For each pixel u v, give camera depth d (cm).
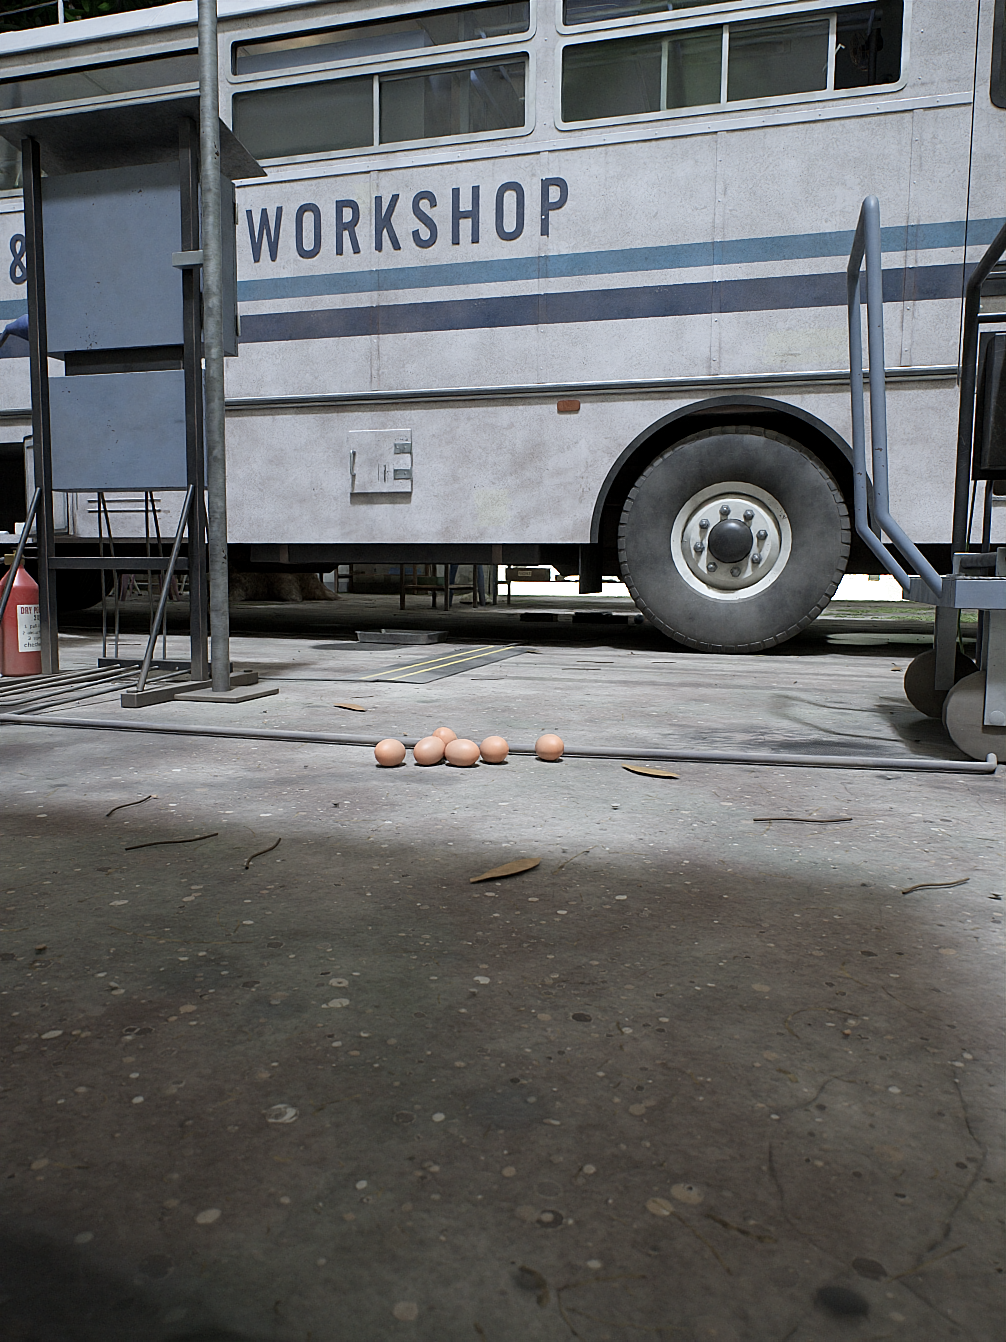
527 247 369.5
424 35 382.5
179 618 612.8
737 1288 40.7
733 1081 57.4
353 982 70.7
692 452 362.7
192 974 71.8
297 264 396.0
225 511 226.5
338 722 193.3
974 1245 43.4
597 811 122.6
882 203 334.4
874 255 158.6
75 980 70.5
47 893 89.4
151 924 81.8
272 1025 63.9
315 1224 44.4
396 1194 46.6
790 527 358.0
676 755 155.0
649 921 83.8
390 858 101.5
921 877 96.8
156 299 231.6
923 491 339.4
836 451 463.7
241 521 414.2
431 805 125.0
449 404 383.9
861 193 335.9
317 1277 41.1
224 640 228.5
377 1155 49.7
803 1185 47.6
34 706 199.7
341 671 293.1
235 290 241.8
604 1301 39.9
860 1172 48.7
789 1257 42.6
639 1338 38.0
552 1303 39.8
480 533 385.4
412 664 310.7
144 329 233.3
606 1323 38.7
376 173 382.8
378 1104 54.5
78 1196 46.3
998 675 153.5
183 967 73.0
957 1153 50.4
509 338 374.7
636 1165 49.1
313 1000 67.6
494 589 929.7
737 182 346.6
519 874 96.6
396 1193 46.7
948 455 336.2
